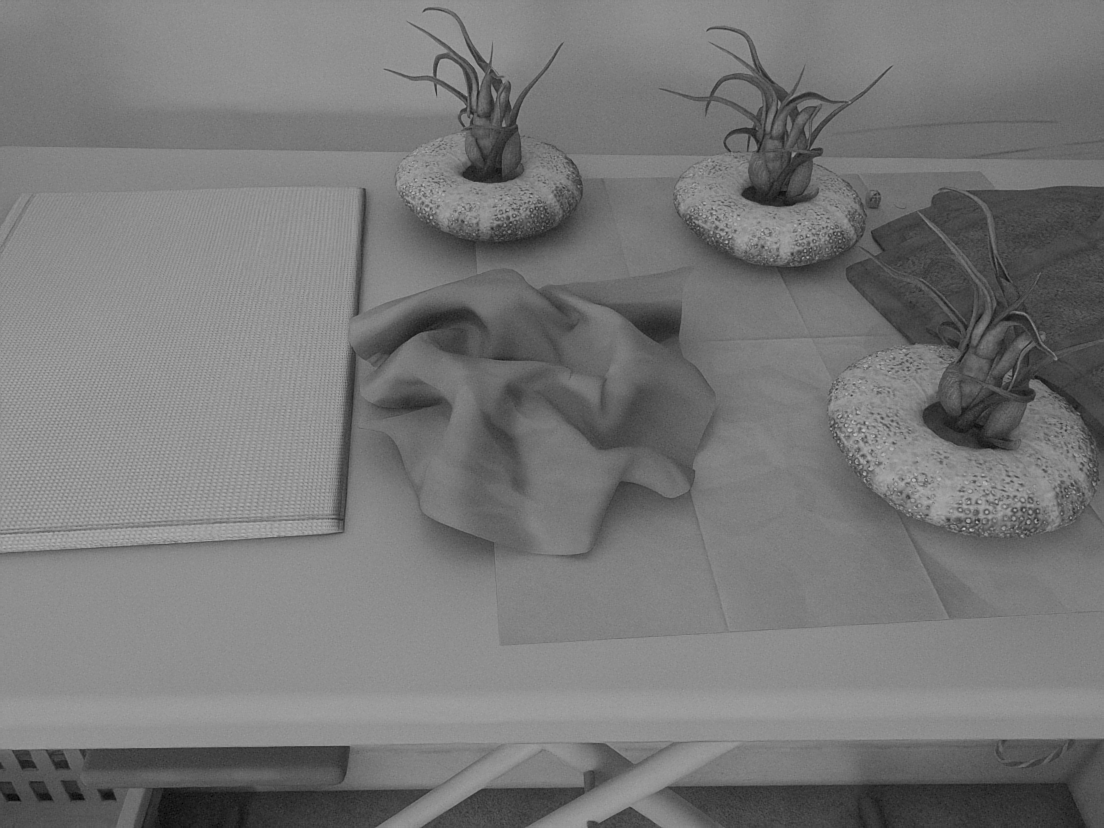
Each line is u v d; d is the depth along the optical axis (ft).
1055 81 1.958
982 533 1.024
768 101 1.442
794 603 1.023
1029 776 3.922
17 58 1.874
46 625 0.979
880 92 1.964
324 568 1.043
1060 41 1.903
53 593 1.009
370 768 3.744
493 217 1.446
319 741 0.948
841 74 1.936
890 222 1.582
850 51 1.905
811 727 0.954
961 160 1.826
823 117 1.998
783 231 1.419
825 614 1.013
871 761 3.805
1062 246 1.383
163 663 0.948
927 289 1.091
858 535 1.099
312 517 1.083
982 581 1.053
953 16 1.863
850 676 0.958
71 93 1.924
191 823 3.744
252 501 1.097
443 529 1.090
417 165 1.534
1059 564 1.074
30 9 1.812
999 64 1.931
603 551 1.070
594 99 1.958
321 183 1.693
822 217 1.442
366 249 1.533
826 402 1.154
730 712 0.940
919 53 1.911
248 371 1.272
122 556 1.049
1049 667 0.972
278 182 1.691
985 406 1.067
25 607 0.995
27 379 1.247
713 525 1.104
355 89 1.932
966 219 1.498
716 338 1.377
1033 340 0.891
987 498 1.015
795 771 3.847
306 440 1.177
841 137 2.030
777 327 1.401
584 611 1.008
